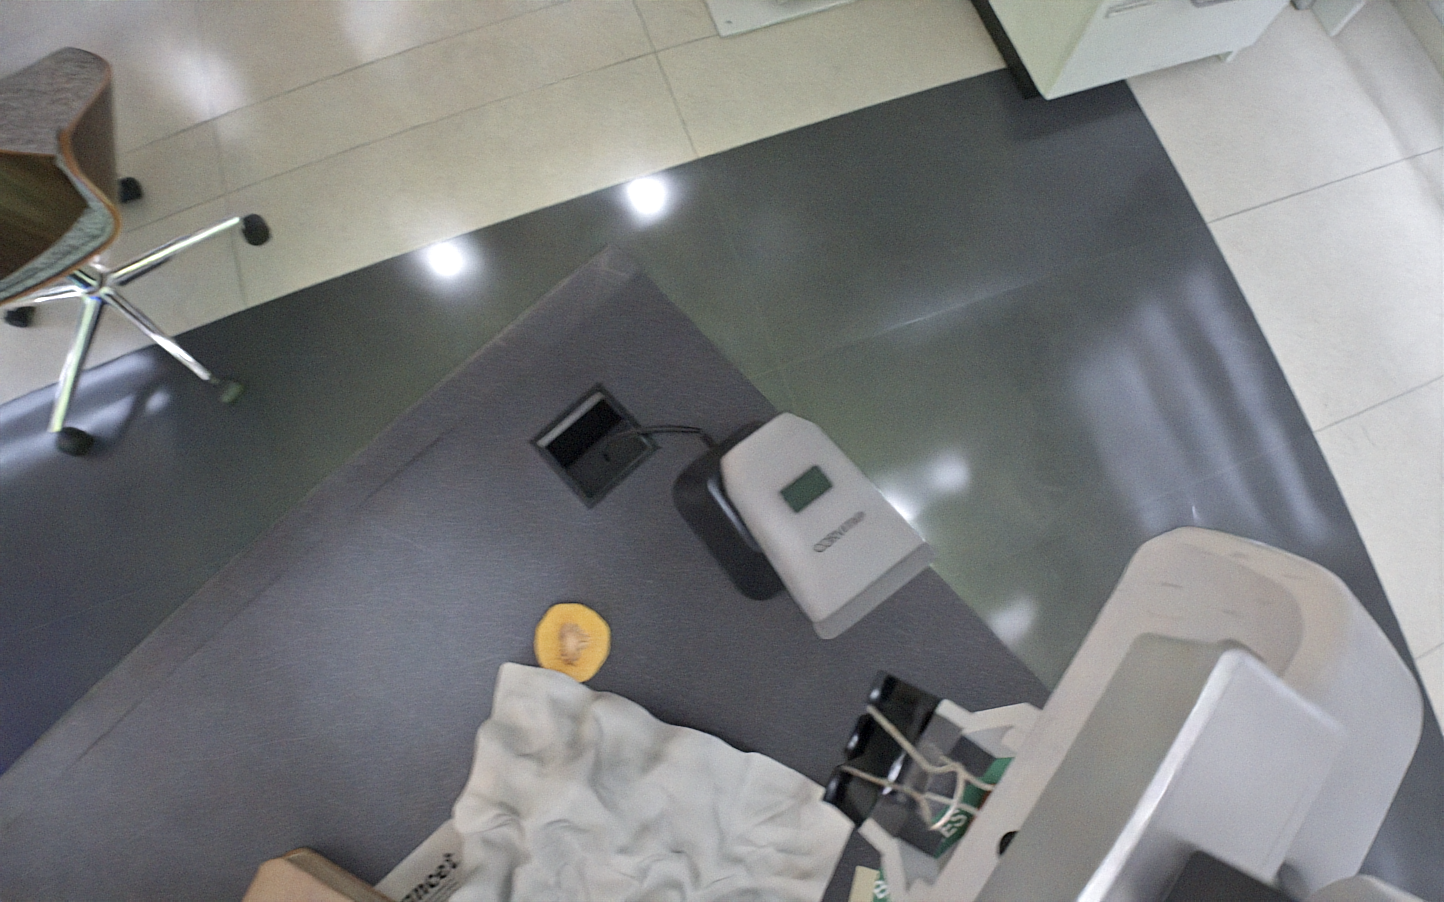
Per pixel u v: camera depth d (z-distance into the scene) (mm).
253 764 544
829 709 557
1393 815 1471
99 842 528
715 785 521
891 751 281
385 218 1739
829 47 1849
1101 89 1834
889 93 1822
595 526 585
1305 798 108
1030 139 1799
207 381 1563
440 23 1858
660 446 599
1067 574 1578
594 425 832
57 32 1865
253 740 547
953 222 1749
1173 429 1648
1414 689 183
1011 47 1795
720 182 1765
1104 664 220
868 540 406
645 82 1822
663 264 1719
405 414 607
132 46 1850
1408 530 1603
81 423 1628
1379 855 1453
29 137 1173
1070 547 1590
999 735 250
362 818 537
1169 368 1678
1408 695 179
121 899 520
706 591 575
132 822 532
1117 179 1779
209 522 1584
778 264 1722
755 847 533
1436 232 1768
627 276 629
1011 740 238
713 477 534
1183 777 106
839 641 568
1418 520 1608
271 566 575
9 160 923
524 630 567
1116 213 1760
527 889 505
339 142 1783
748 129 1796
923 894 229
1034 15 1653
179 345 1563
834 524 409
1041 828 122
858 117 1806
